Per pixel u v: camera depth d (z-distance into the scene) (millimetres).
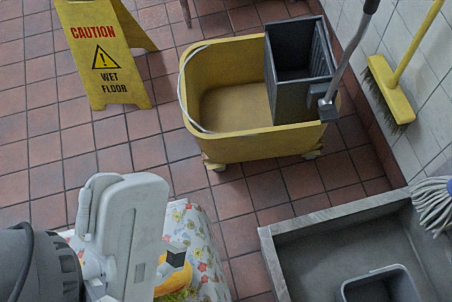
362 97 1683
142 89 1763
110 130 1827
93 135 1824
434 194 1134
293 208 1622
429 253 1373
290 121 1450
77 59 1641
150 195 394
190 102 1480
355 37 923
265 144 1457
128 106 1877
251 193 1657
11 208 1696
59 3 1445
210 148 1444
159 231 411
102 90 1773
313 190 1646
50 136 1835
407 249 1474
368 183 1643
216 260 713
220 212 1631
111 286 366
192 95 1564
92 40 1567
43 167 1769
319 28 1309
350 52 998
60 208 1682
